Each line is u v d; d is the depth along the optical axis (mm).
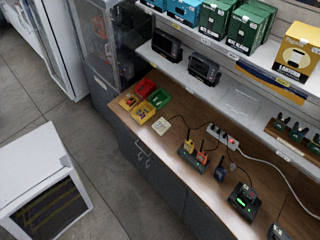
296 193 1453
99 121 2901
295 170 1533
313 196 1451
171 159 1637
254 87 1517
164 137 1759
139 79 2188
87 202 2079
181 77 1661
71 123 2911
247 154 1617
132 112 1903
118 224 2111
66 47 2598
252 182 1491
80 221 2151
